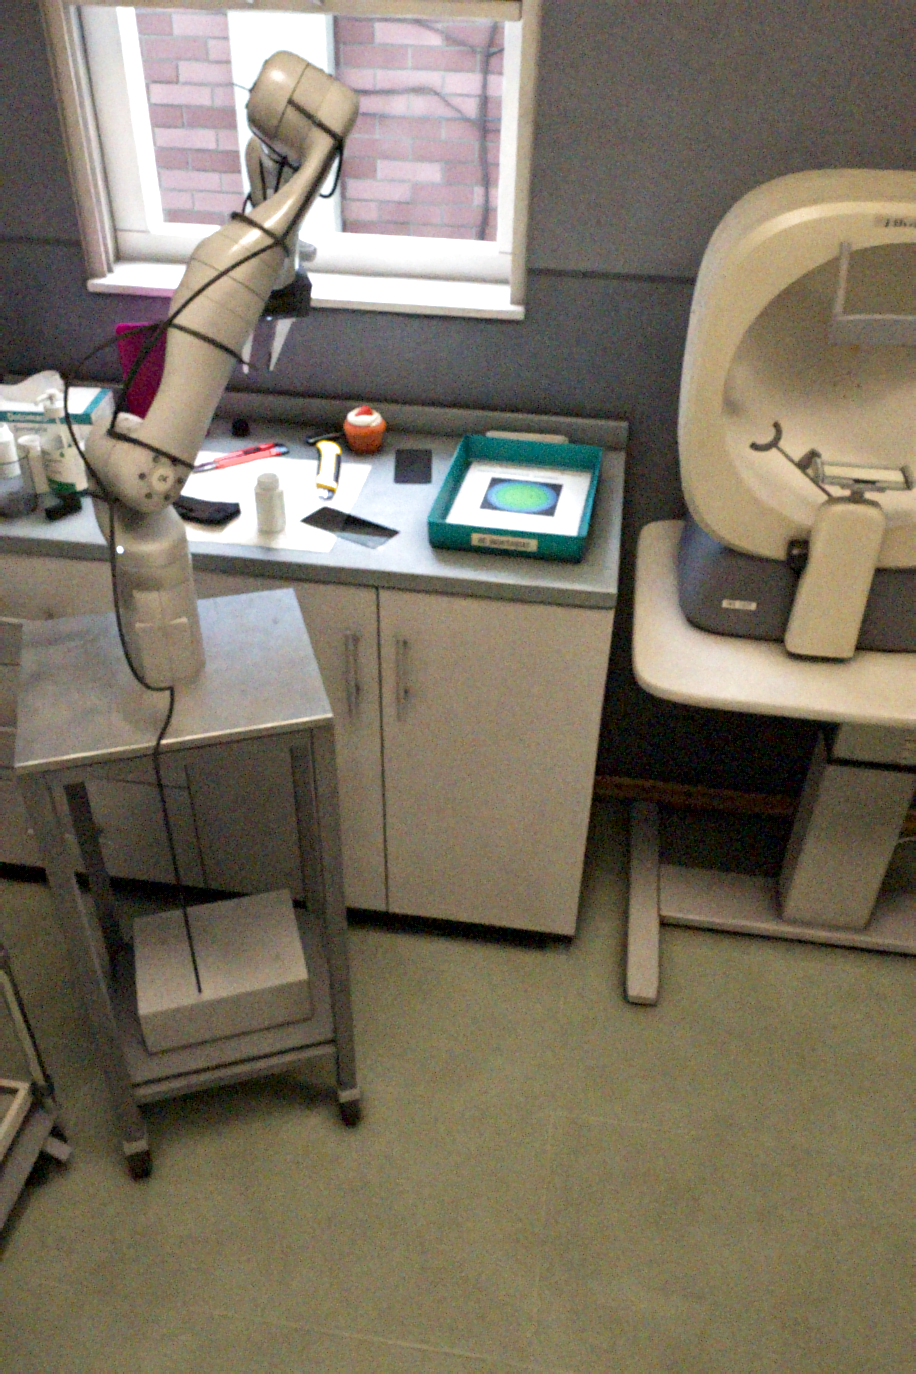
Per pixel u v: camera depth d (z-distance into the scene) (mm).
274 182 1452
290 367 2011
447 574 1615
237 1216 1700
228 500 1793
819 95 1631
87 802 1651
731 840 2392
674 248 1788
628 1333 1572
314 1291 1611
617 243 1797
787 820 2446
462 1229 1689
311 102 1129
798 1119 1851
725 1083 1904
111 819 2042
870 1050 1964
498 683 1719
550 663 1681
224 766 1917
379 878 2027
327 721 1324
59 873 1346
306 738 1332
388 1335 1564
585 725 1742
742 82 1636
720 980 2084
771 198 1426
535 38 1655
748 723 2329
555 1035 1978
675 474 2021
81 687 1357
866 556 1534
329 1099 1866
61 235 1930
